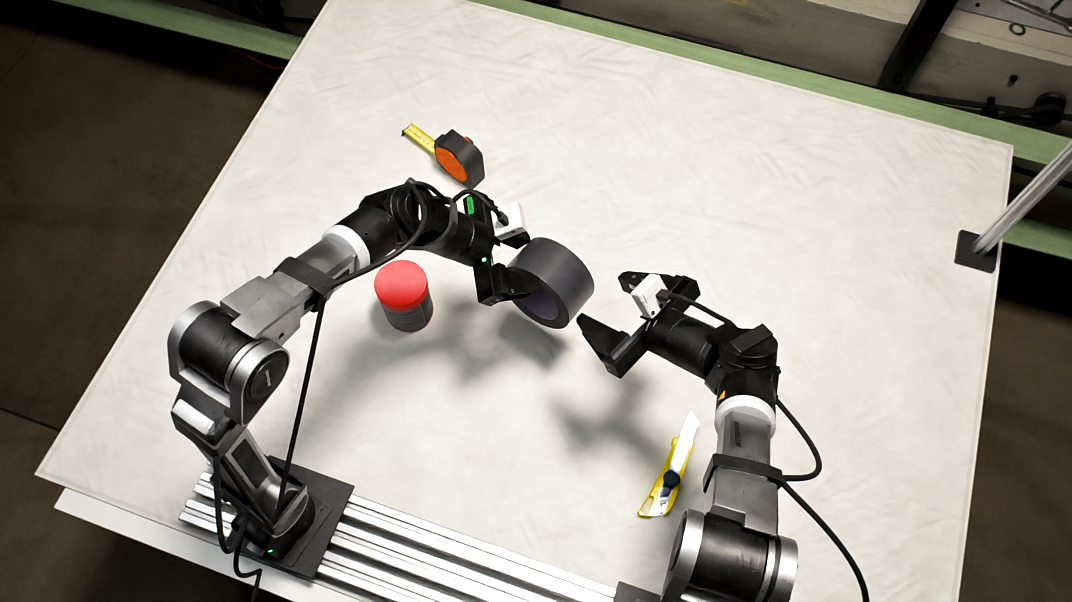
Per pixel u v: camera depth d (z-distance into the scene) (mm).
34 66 2470
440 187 1342
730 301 1253
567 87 1431
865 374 1202
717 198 1333
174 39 2516
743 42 1735
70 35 2523
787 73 1680
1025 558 1855
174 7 2212
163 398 1185
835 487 1131
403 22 1496
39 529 1880
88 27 2537
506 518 1112
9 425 1987
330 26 1491
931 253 1290
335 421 1171
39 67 2468
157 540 1102
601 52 1465
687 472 1140
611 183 1345
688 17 1726
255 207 1325
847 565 1086
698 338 879
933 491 1129
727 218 1317
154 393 1188
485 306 1249
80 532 1878
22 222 2234
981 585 1830
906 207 1326
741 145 1379
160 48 2500
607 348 930
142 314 1243
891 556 1091
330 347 1220
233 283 1265
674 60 1458
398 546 1067
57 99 2416
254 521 966
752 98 1421
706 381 875
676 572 642
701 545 641
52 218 2239
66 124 2376
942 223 1314
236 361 716
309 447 1154
